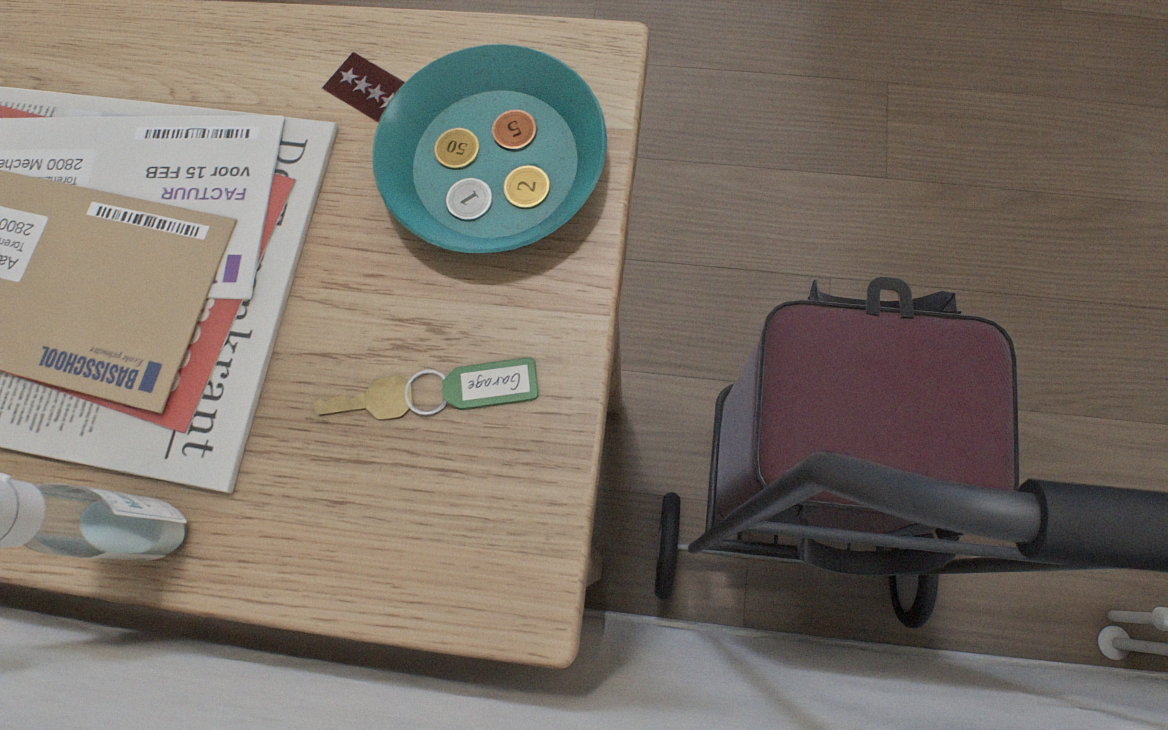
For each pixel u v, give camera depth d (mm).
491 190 421
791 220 1318
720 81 1400
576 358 397
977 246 1286
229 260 413
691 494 1201
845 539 611
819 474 304
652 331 1277
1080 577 1134
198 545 381
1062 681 844
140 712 248
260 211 420
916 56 1393
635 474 1214
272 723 260
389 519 380
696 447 1221
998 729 443
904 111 1364
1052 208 1298
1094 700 664
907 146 1344
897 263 1286
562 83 422
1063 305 1250
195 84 458
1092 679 918
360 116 445
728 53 1416
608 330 401
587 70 444
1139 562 228
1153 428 1187
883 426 687
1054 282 1262
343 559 376
